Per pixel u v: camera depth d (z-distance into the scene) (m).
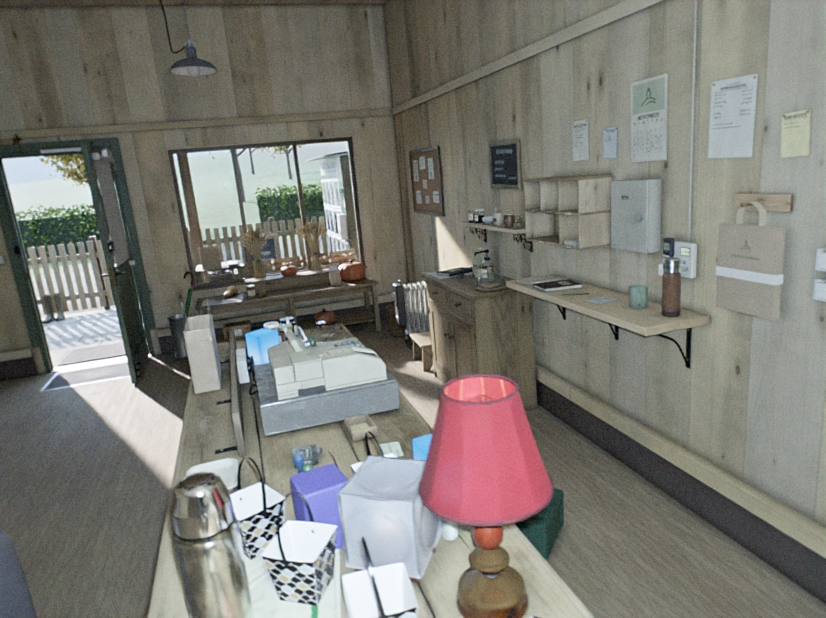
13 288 5.558
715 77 2.238
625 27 2.669
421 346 4.791
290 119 5.981
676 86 2.432
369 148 6.303
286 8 5.775
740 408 2.369
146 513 3.089
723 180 2.277
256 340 2.329
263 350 2.343
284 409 1.719
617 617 2.121
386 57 6.160
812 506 2.120
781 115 2.002
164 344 6.049
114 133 5.547
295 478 1.193
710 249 2.392
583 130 3.089
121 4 5.309
